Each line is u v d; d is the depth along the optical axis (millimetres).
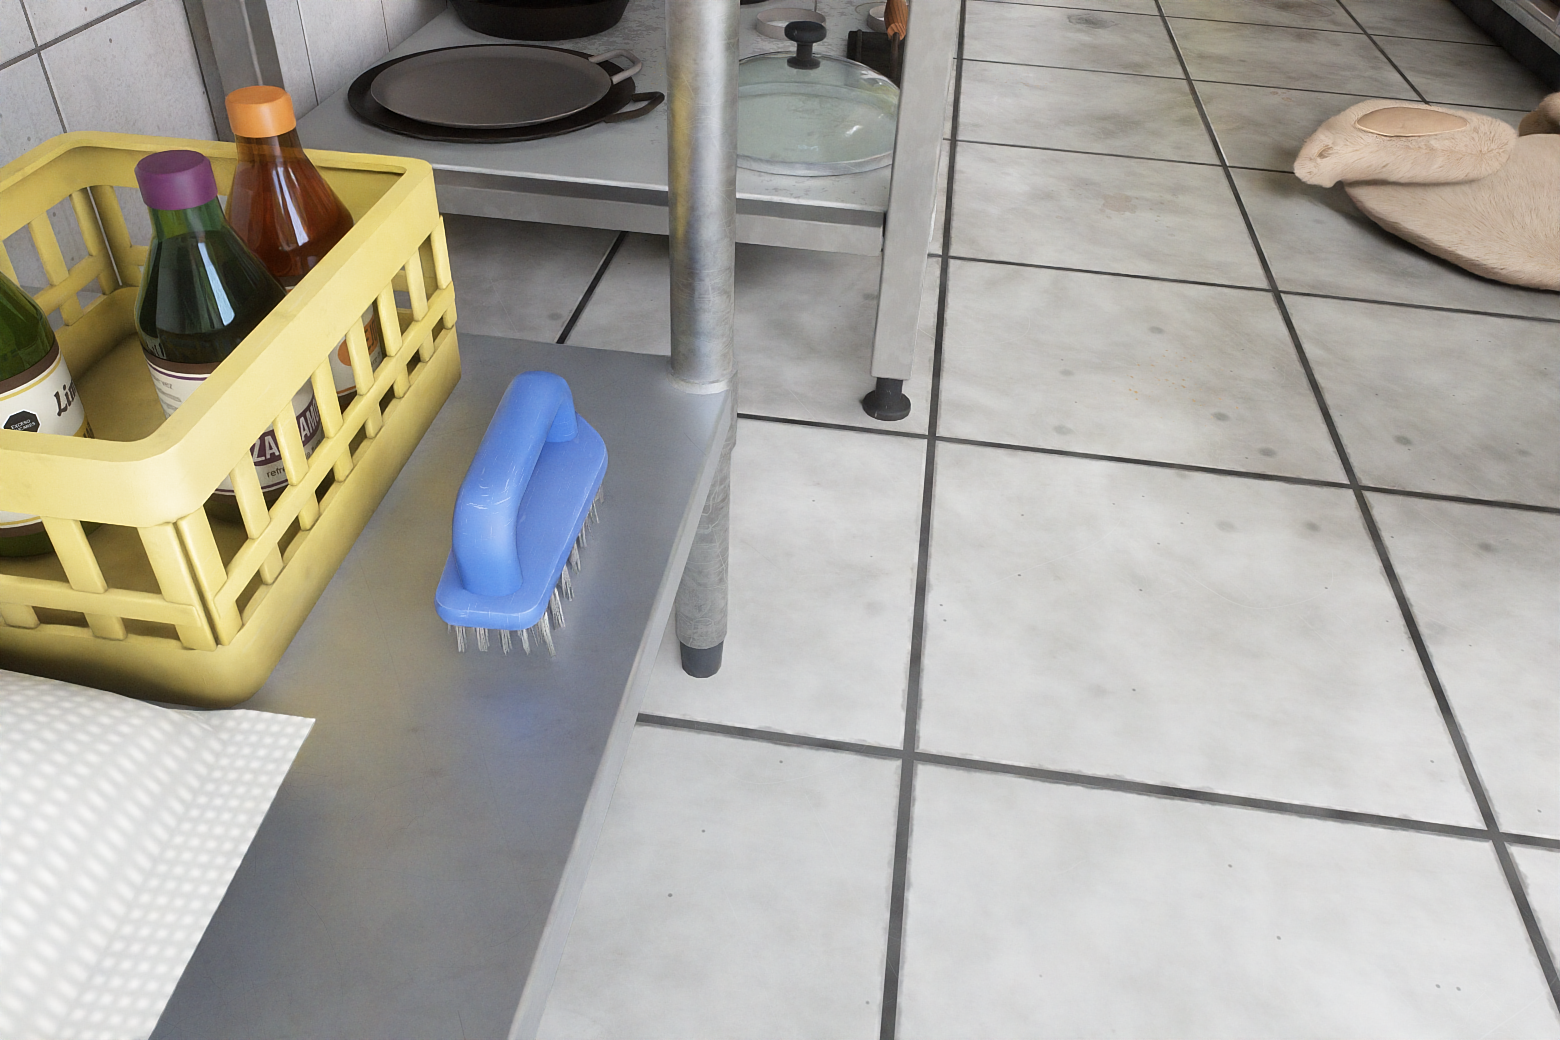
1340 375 1253
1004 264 1429
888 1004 675
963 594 954
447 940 417
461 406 683
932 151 979
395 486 622
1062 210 1562
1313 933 721
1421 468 1122
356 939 416
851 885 736
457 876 438
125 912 395
